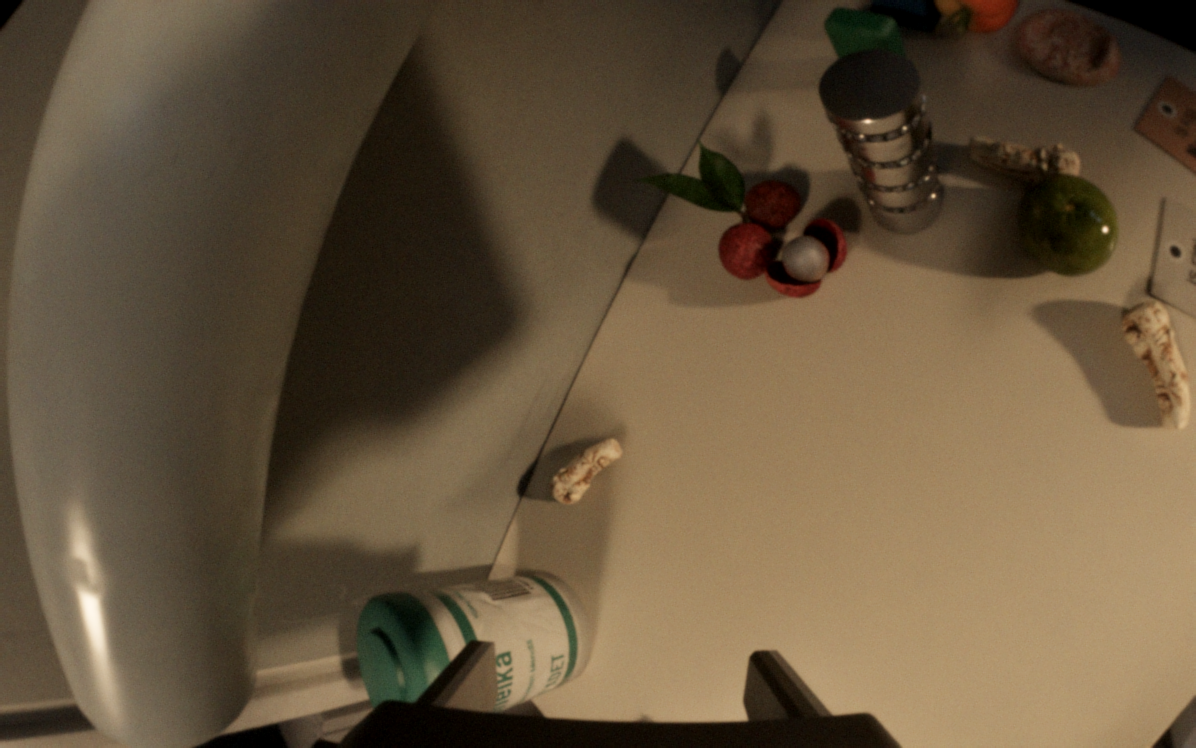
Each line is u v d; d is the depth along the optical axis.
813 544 0.294
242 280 0.102
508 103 0.227
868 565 0.274
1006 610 0.224
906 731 0.254
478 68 0.201
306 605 0.332
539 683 0.352
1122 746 0.172
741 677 0.322
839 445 0.284
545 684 0.360
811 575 0.295
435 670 0.273
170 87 0.055
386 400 0.296
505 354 0.347
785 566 0.305
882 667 0.266
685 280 0.346
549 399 0.407
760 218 0.284
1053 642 0.206
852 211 0.270
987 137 0.211
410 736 0.068
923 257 0.247
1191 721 0.384
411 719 0.072
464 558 0.444
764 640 0.313
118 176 0.058
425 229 0.247
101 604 0.103
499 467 0.411
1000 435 0.227
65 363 0.070
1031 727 0.209
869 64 0.154
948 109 0.223
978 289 0.229
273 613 0.310
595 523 0.397
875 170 0.195
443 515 0.394
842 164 0.271
